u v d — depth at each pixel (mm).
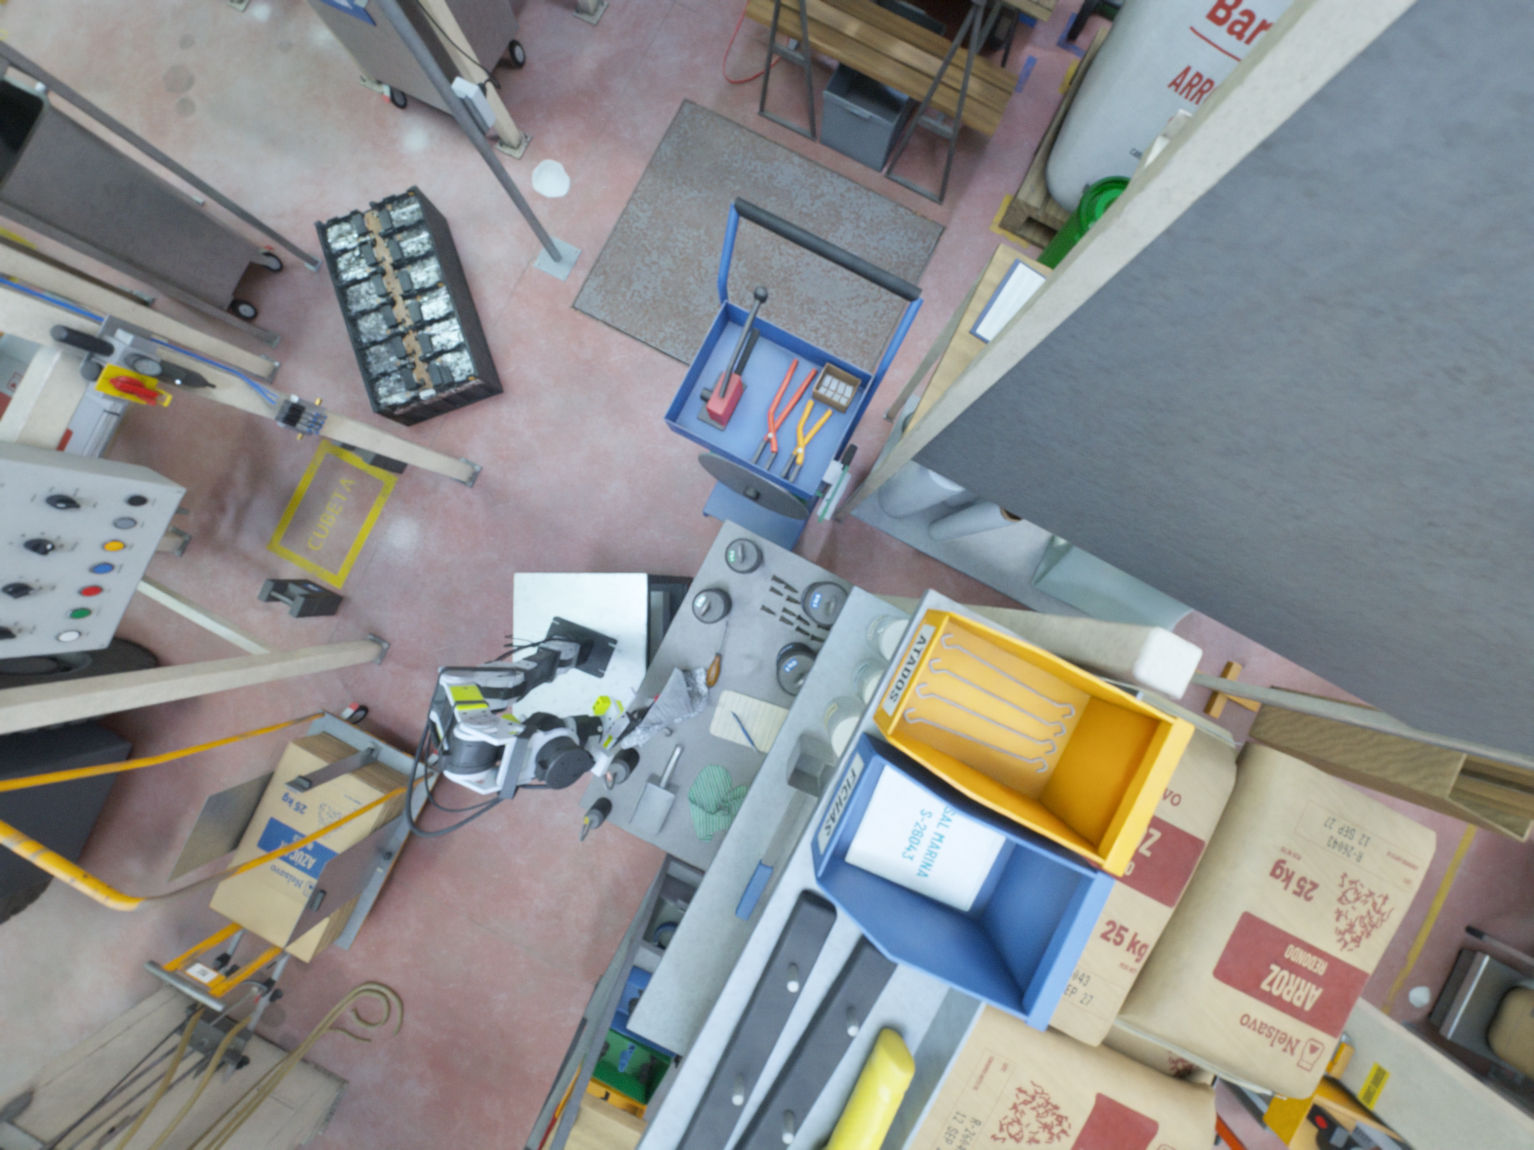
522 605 1093
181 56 1782
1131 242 310
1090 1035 738
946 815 292
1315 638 743
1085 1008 736
